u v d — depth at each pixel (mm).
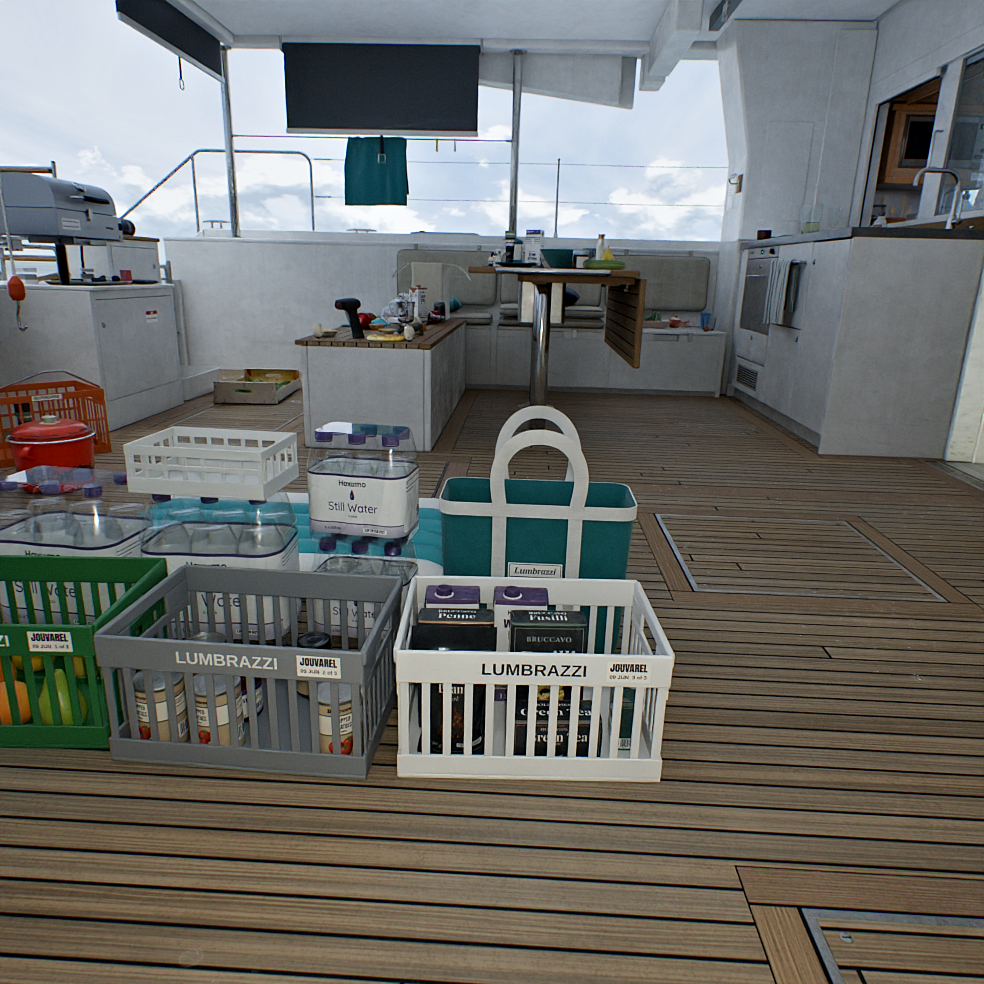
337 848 953
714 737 1204
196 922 840
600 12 4102
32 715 1116
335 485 1363
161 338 3685
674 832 995
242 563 1368
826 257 3195
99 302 3141
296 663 1030
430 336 3255
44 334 3128
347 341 2930
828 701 1315
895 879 927
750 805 1050
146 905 861
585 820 1013
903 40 3824
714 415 4025
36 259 4250
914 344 3040
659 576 1844
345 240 5159
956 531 2239
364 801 1038
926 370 3067
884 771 1131
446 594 1221
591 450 3148
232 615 1401
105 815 999
